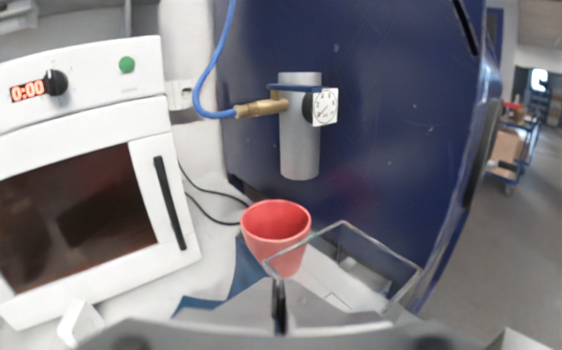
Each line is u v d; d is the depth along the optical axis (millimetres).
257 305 70
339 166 343
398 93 239
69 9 324
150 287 317
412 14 194
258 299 76
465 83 179
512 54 1939
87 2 328
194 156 699
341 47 278
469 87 177
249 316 52
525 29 4705
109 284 272
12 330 172
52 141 186
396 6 203
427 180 240
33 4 220
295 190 449
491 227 1638
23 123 157
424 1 179
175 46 550
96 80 201
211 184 657
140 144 260
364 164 306
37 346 171
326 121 275
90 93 201
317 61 316
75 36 374
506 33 1901
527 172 2681
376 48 241
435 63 196
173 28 527
